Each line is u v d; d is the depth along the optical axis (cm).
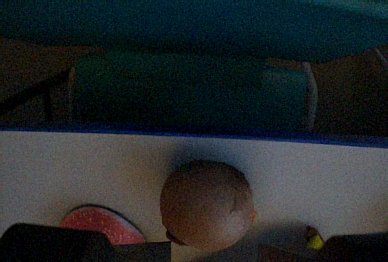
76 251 6.1
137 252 9.3
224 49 40.1
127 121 59.9
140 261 9.6
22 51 102.1
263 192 31.3
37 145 31.6
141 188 32.4
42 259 6.0
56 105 109.2
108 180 32.4
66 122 32.5
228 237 25.2
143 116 59.2
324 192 30.7
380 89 96.4
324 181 30.3
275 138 29.2
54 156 32.0
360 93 97.8
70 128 30.9
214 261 35.3
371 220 31.5
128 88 57.4
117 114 59.5
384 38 20.9
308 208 31.6
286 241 33.4
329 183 30.3
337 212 31.5
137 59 52.2
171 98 57.4
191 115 58.3
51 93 107.6
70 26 28.8
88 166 32.0
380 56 74.3
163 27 28.4
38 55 102.4
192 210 24.4
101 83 57.4
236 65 51.1
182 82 56.1
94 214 32.2
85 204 33.9
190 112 58.1
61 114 110.4
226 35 30.1
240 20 23.1
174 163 31.0
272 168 30.3
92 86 57.7
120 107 58.9
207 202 24.3
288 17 20.4
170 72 54.2
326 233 32.6
